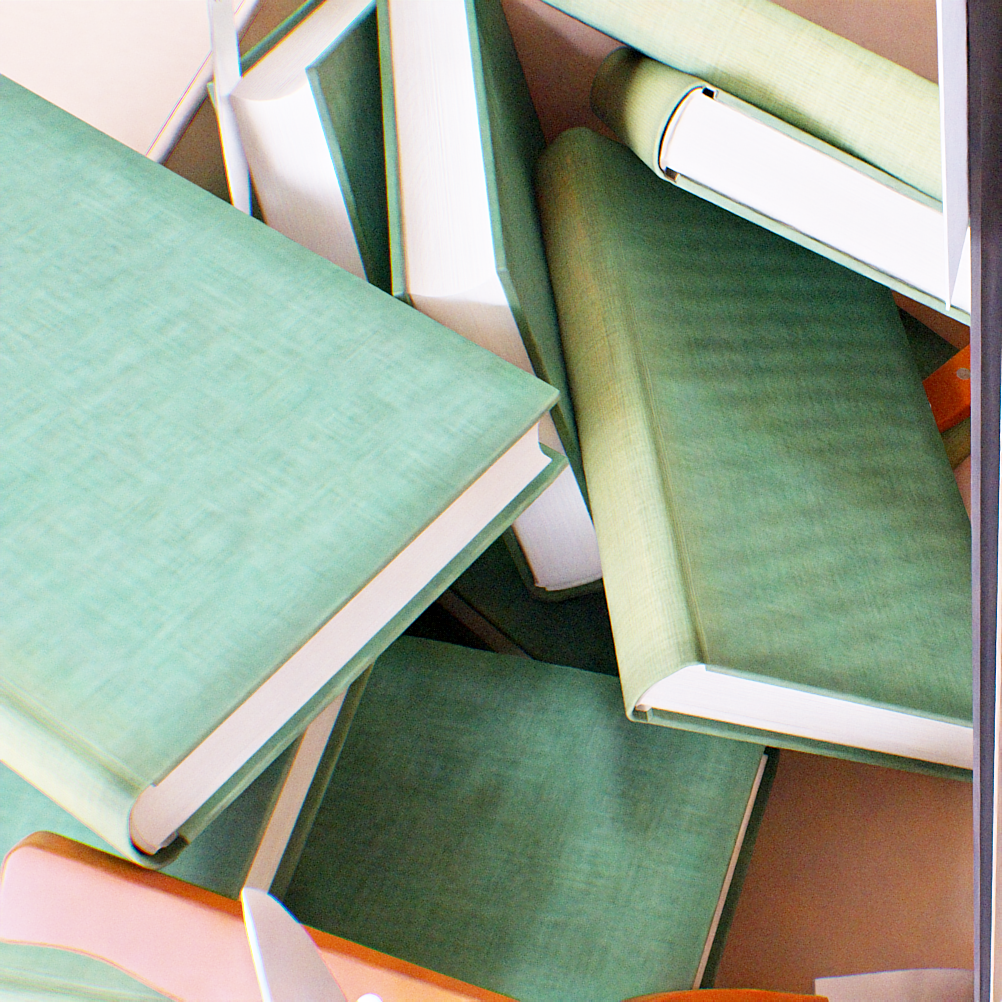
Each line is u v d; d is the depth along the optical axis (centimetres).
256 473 40.8
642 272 54.4
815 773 61.1
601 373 51.2
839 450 55.9
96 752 35.9
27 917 35.6
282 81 50.3
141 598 38.3
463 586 57.8
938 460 60.1
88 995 37.4
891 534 55.0
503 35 61.1
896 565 54.0
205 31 59.4
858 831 59.7
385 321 44.2
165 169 47.2
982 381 13.8
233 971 36.6
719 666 45.1
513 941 46.4
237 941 36.6
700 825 48.4
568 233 55.1
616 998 45.4
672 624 45.3
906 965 56.7
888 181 51.6
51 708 36.4
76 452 40.8
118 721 36.3
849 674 48.8
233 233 45.8
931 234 52.9
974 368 13.6
